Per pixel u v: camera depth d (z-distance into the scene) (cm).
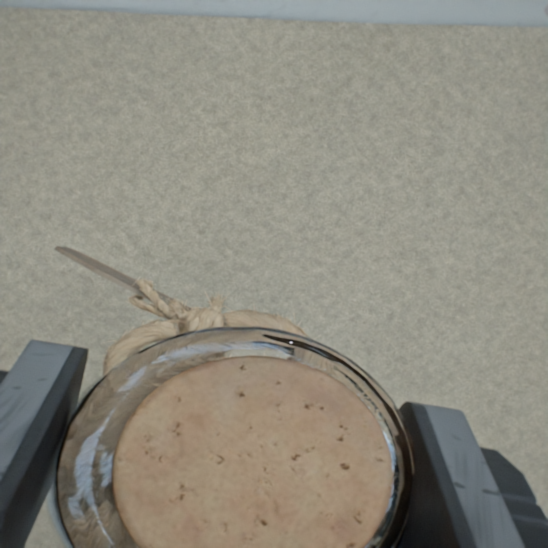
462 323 41.1
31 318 39.1
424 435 10.0
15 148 38.1
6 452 8.0
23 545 9.6
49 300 39.1
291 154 39.3
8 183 38.3
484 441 42.0
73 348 10.3
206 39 38.2
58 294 39.1
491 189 40.4
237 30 38.3
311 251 39.9
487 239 40.7
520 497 9.8
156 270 39.4
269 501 8.8
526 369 41.5
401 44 39.1
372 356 40.9
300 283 40.1
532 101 40.0
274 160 39.2
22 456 8.0
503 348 41.4
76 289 39.1
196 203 39.1
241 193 39.2
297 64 38.8
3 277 38.8
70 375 9.7
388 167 39.8
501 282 41.0
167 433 8.8
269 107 38.9
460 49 39.3
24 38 37.6
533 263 41.0
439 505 8.9
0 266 38.7
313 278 40.2
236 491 8.7
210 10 38.6
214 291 39.7
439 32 39.1
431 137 39.7
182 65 38.3
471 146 40.0
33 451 8.1
